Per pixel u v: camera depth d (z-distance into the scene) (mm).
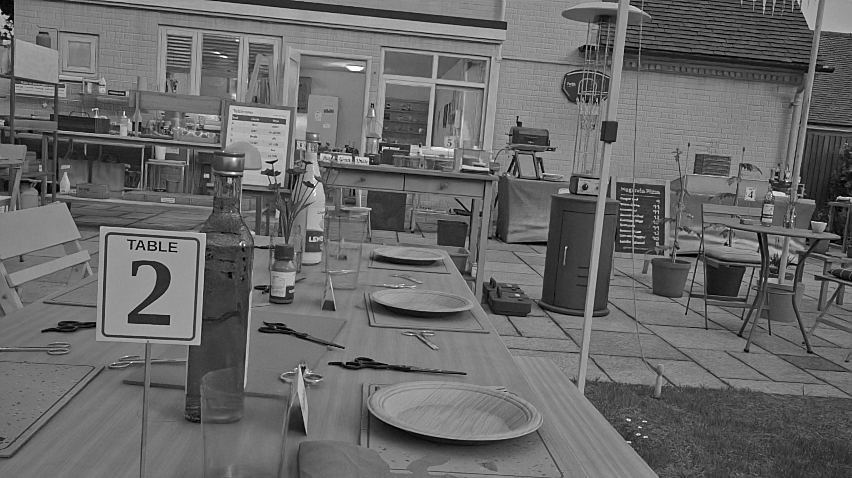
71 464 708
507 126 11777
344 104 17015
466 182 5153
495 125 11765
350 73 16939
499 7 11529
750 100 11960
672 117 11918
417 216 10695
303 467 710
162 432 797
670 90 11864
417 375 1066
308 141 1865
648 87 11836
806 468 2896
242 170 820
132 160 10361
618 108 11852
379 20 10262
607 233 5323
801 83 11950
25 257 5753
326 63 15310
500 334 4625
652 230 7172
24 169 6559
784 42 11913
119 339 561
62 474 687
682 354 4528
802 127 5727
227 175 809
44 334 1111
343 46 10345
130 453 741
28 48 6308
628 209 7185
